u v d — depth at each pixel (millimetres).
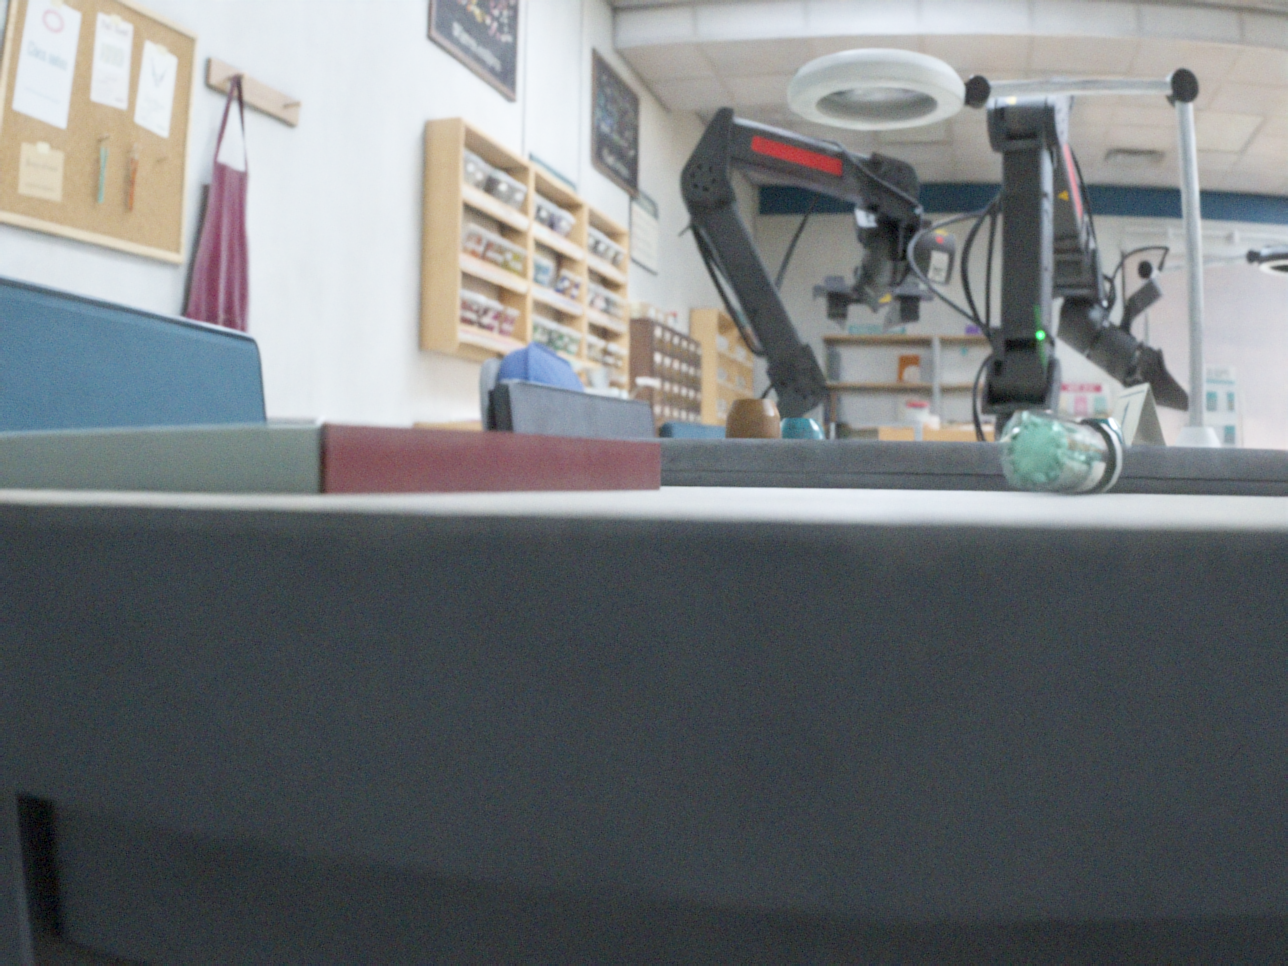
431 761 104
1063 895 90
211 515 109
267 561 108
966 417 10386
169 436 162
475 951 182
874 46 6411
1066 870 90
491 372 2702
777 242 10812
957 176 10155
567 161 5889
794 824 96
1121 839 88
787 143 1540
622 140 6751
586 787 100
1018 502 163
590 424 1320
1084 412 10062
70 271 2521
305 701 107
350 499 134
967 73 6746
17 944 200
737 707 97
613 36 6600
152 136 2770
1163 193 9864
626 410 1429
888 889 94
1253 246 9646
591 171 6264
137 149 2716
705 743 97
